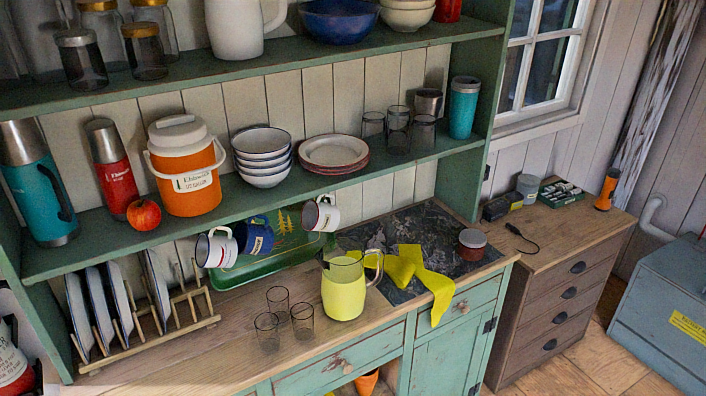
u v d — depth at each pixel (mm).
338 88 1322
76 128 1019
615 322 2258
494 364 1981
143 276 1208
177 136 986
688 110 2110
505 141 1840
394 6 1141
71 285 1033
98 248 993
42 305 1025
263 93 1210
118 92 841
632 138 2253
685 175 2201
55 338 1046
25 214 944
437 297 1345
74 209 1101
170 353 1163
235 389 1089
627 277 2626
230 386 1086
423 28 1239
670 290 1970
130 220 1016
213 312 1232
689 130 2131
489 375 2036
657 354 2106
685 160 2182
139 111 1073
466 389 1830
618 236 1912
